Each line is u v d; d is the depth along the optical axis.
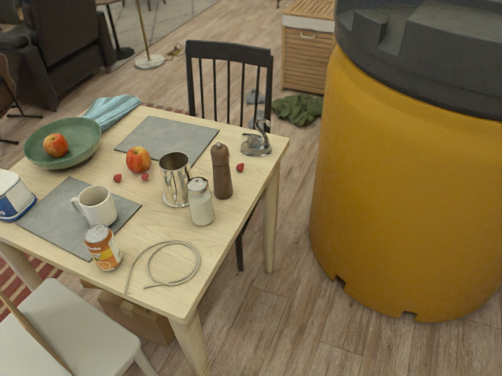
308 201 2.060
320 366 1.406
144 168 1.126
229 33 3.887
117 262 0.874
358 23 0.997
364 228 1.333
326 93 1.342
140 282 0.860
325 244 1.624
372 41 0.969
